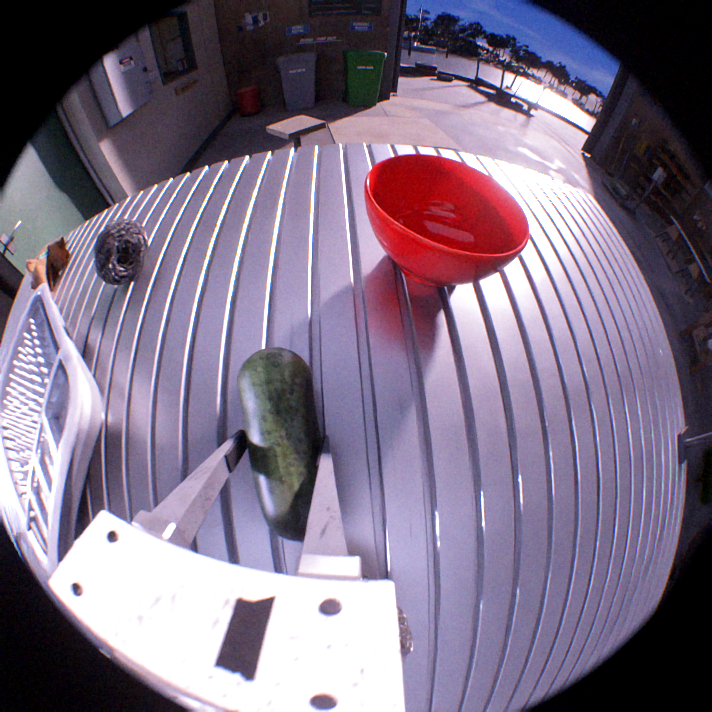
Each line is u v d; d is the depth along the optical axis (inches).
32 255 19.24
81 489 5.27
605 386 9.01
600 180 96.69
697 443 5.56
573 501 7.11
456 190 9.43
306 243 10.77
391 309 9.72
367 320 9.53
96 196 35.34
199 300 9.98
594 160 111.39
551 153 95.46
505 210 8.28
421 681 4.17
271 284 10.35
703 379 47.66
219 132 85.79
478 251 9.66
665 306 59.74
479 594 6.15
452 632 5.36
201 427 7.97
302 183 12.47
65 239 12.55
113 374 8.40
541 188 14.36
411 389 8.70
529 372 9.01
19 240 13.82
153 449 7.77
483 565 6.50
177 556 2.32
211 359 8.84
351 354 9.06
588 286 11.02
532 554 6.46
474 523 7.50
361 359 9.51
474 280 7.78
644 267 66.56
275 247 10.99
